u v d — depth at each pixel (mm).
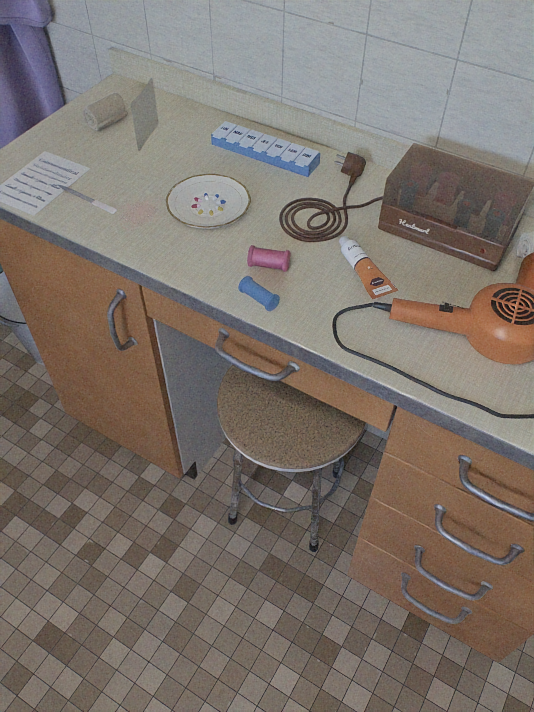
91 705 1369
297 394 1318
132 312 1140
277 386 1330
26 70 1433
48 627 1466
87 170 1136
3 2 1241
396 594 1381
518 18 883
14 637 1452
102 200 1087
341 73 1082
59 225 1047
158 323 1173
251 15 1096
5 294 1844
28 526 1614
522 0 866
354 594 1515
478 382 857
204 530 1610
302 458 1226
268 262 967
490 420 821
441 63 981
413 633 1462
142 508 1646
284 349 919
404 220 997
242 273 981
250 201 1058
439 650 1440
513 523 964
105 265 1023
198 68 1234
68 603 1499
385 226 1026
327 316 928
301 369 981
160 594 1513
